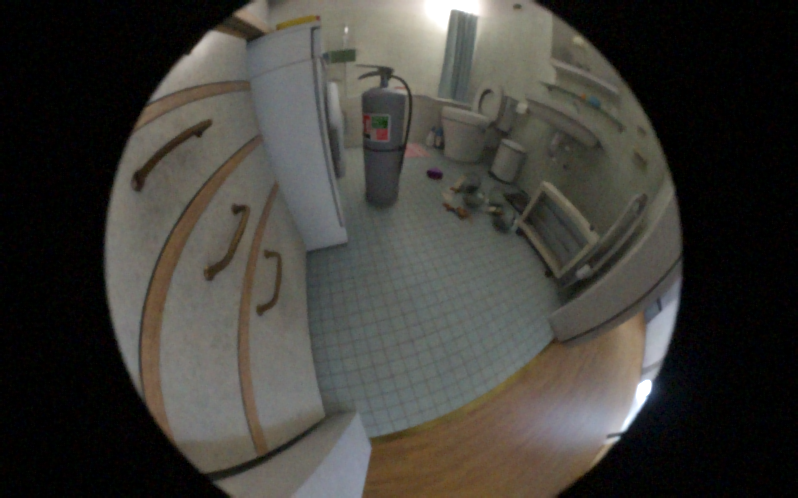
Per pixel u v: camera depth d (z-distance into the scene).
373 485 0.207
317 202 0.557
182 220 0.087
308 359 0.367
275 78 0.200
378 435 0.345
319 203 0.564
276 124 0.304
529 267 0.751
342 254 0.751
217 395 0.074
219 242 0.160
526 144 1.054
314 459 0.106
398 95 0.504
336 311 0.597
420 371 0.484
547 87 0.513
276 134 0.326
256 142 0.257
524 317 0.589
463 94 1.390
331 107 0.397
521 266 0.753
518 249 0.823
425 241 0.817
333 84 0.398
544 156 0.931
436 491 0.179
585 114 0.374
